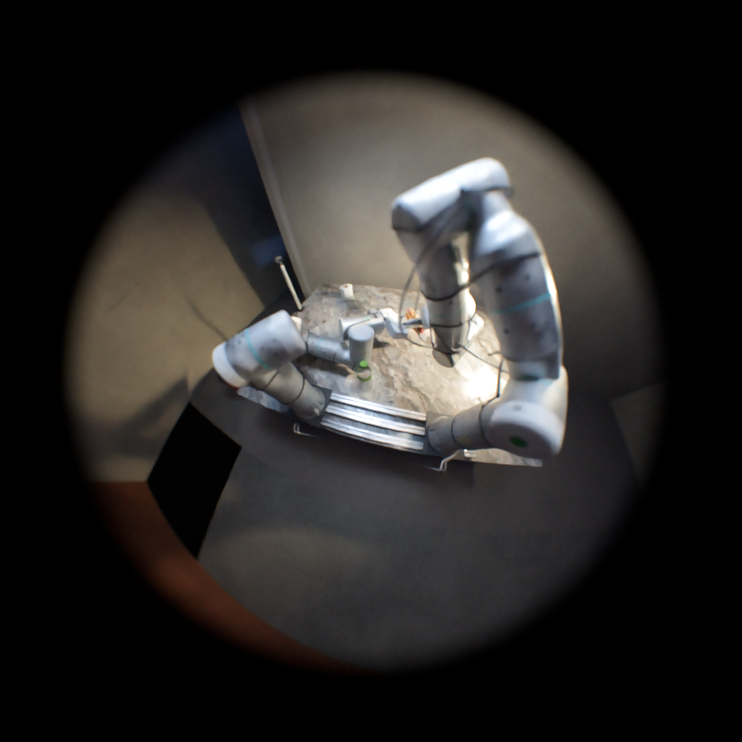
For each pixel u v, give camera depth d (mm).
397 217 152
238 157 803
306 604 479
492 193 95
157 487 798
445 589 513
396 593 537
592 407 1052
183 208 691
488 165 80
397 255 981
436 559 656
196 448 1115
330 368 737
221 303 1653
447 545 704
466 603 420
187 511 747
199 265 1161
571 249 415
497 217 107
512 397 187
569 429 988
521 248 102
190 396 1468
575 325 735
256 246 1817
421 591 529
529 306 128
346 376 707
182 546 542
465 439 311
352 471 1061
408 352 771
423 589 536
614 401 945
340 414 577
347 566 668
